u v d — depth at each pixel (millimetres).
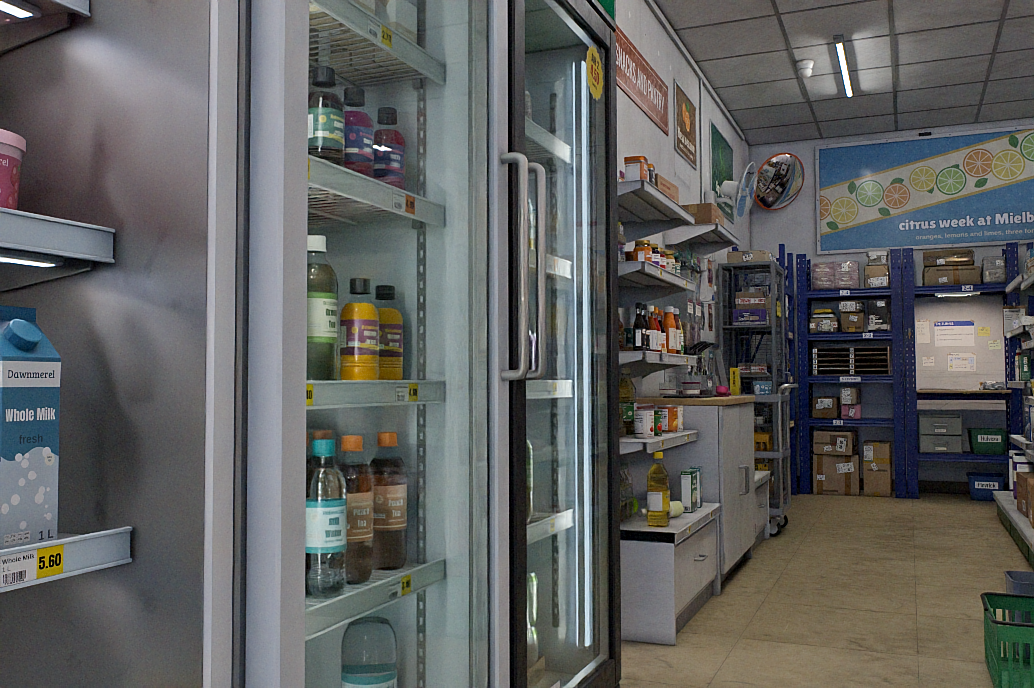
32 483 879
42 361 892
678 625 3439
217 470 922
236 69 960
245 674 957
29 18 992
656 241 4994
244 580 971
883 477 7435
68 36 1014
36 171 1025
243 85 987
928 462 7719
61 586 986
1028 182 7500
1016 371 6136
